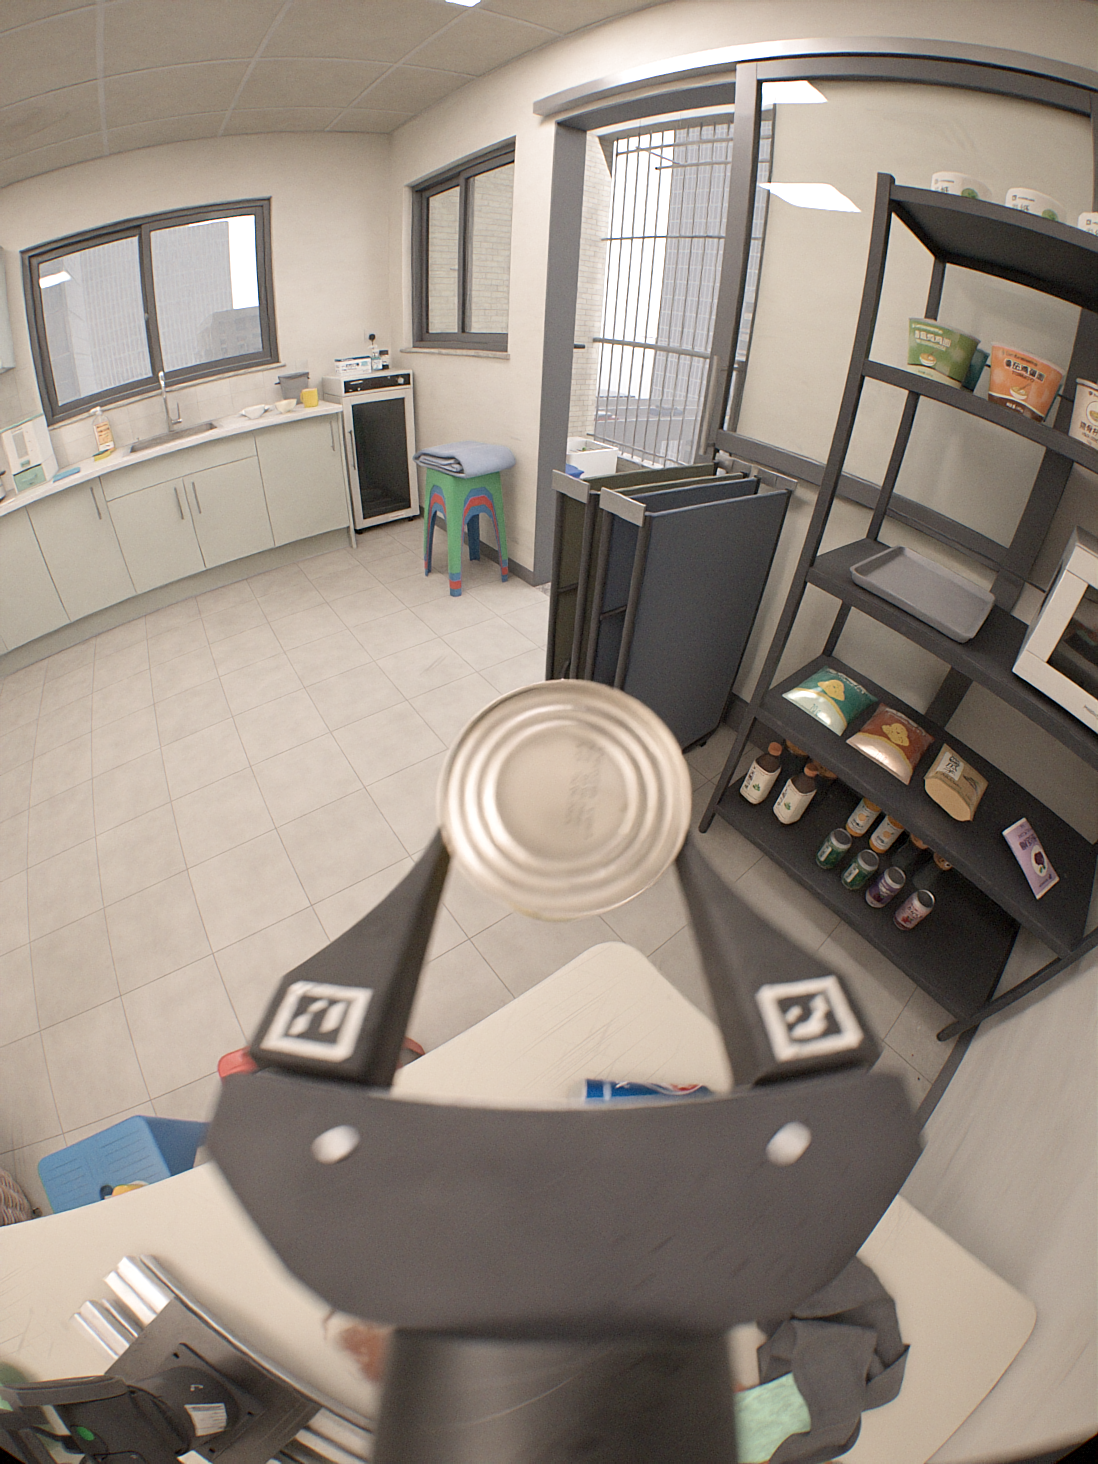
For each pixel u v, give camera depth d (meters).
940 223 0.487
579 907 0.146
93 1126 0.687
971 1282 0.170
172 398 2.136
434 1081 0.376
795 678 1.245
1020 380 0.494
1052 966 0.667
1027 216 0.298
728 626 1.395
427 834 1.446
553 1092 0.375
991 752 1.090
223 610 2.343
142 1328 0.136
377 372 2.511
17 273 1.124
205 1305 0.179
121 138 0.905
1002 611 0.885
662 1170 0.059
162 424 2.184
